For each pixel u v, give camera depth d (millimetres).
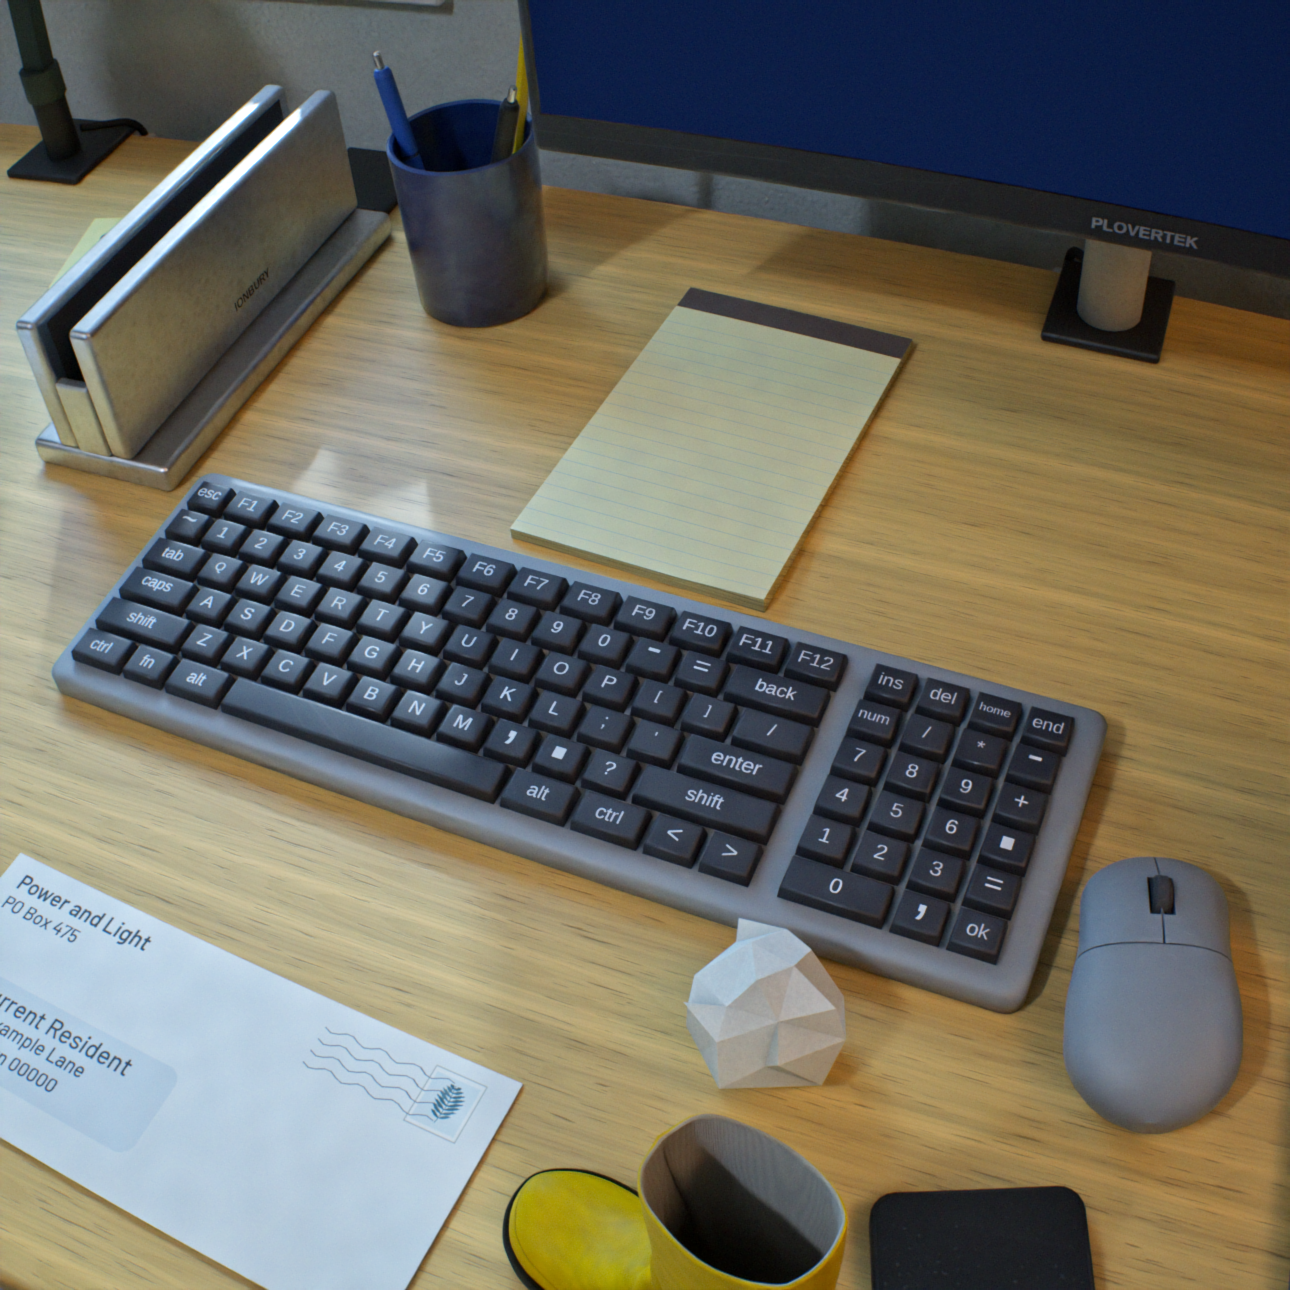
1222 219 578
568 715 625
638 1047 548
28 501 772
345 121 1017
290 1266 497
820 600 688
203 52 1016
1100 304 787
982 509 720
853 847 581
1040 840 576
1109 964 518
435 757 617
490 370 814
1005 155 597
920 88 590
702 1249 438
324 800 632
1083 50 551
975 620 674
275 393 815
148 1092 544
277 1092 542
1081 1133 513
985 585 688
